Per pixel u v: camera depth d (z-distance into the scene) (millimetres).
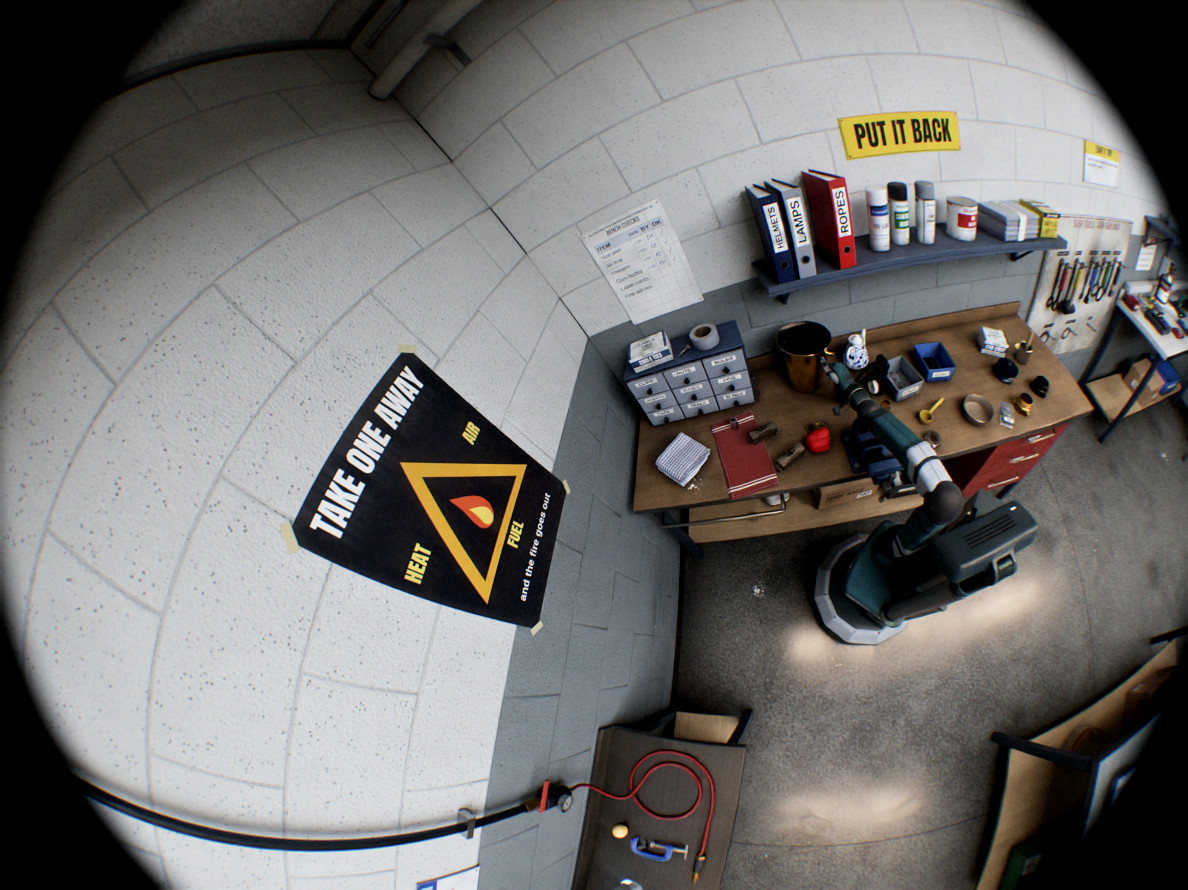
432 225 614
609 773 703
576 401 1087
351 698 297
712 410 1230
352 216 416
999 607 608
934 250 466
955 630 736
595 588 957
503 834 365
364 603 378
